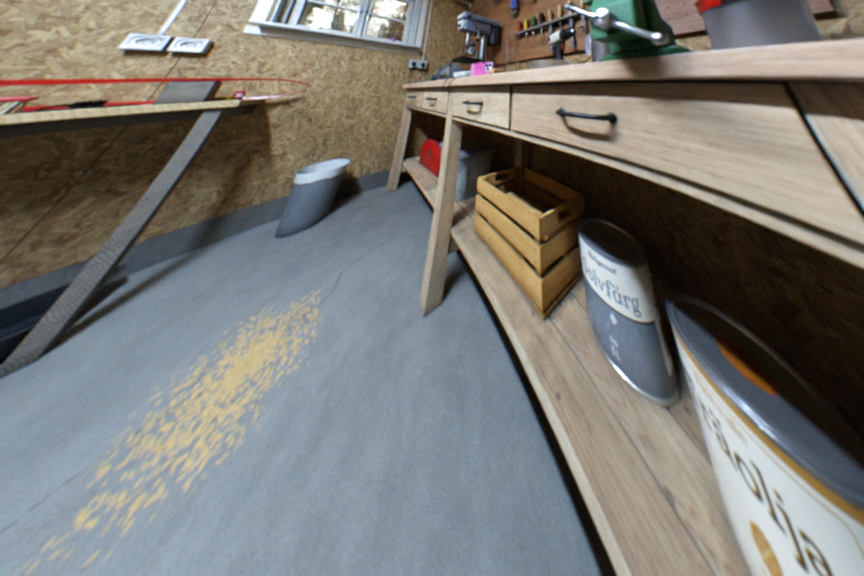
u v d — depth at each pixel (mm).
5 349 1061
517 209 772
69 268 1273
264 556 598
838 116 265
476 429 672
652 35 277
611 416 529
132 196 1336
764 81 308
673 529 459
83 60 1342
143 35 1389
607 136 422
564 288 720
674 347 651
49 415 882
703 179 317
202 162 1427
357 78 1877
